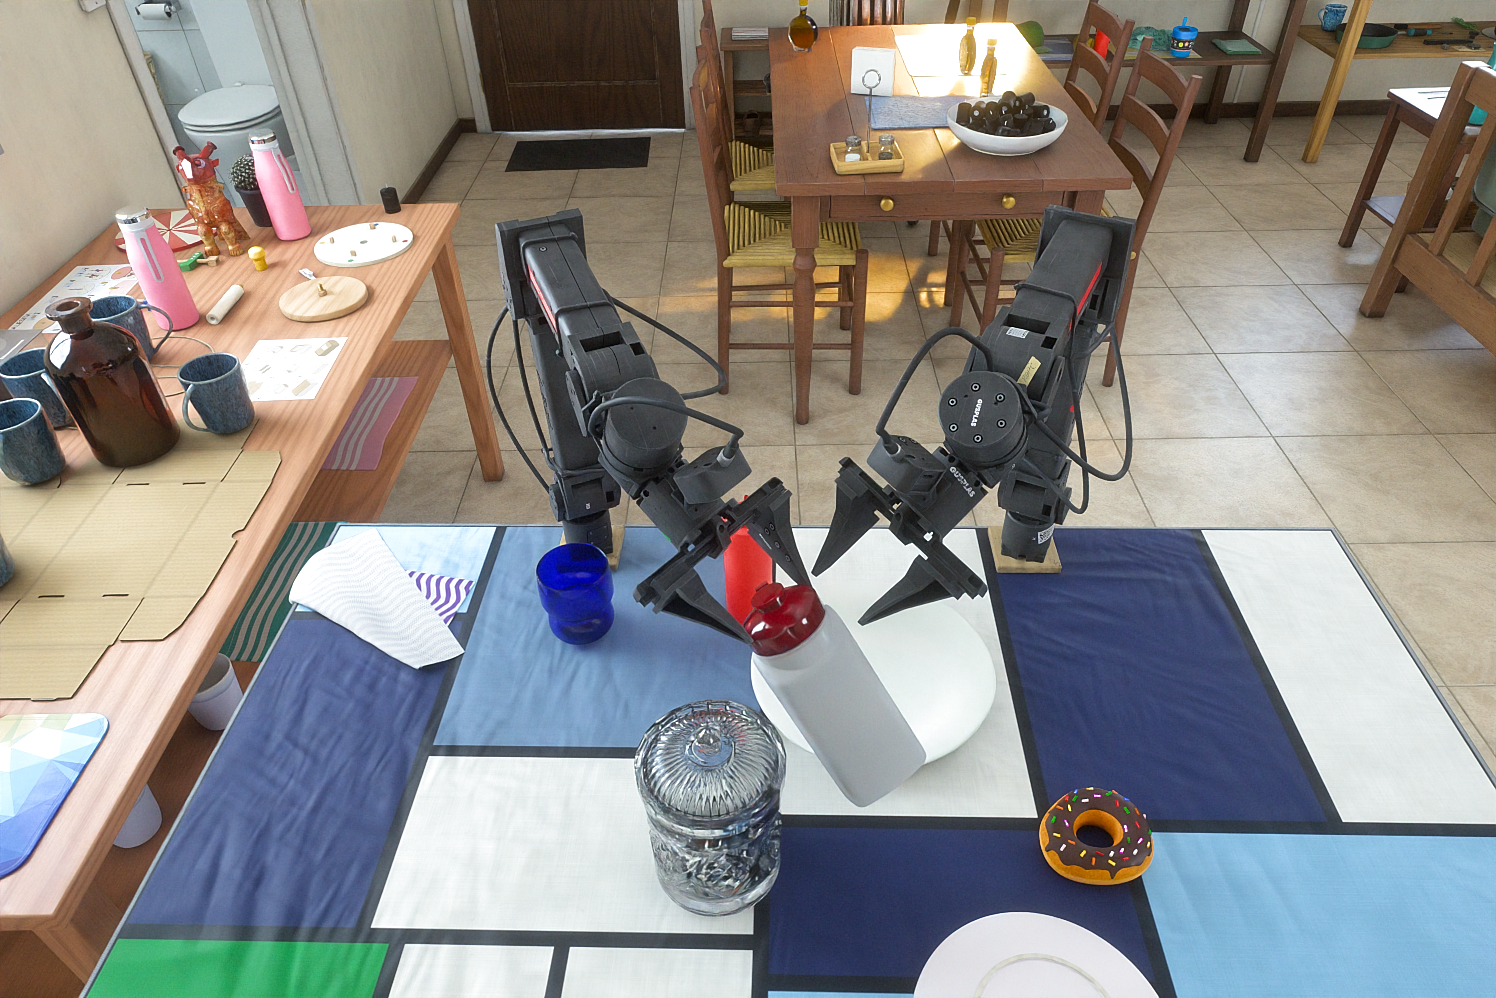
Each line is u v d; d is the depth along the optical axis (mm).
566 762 1037
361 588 1240
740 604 1145
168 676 1175
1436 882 917
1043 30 4556
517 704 1098
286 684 1126
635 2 4468
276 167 2021
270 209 2069
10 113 1923
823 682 814
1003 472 814
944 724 1036
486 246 3833
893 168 2371
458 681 1125
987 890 919
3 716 1129
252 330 1818
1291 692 1092
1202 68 4667
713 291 3514
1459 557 2390
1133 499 2580
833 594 1182
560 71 4655
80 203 2116
